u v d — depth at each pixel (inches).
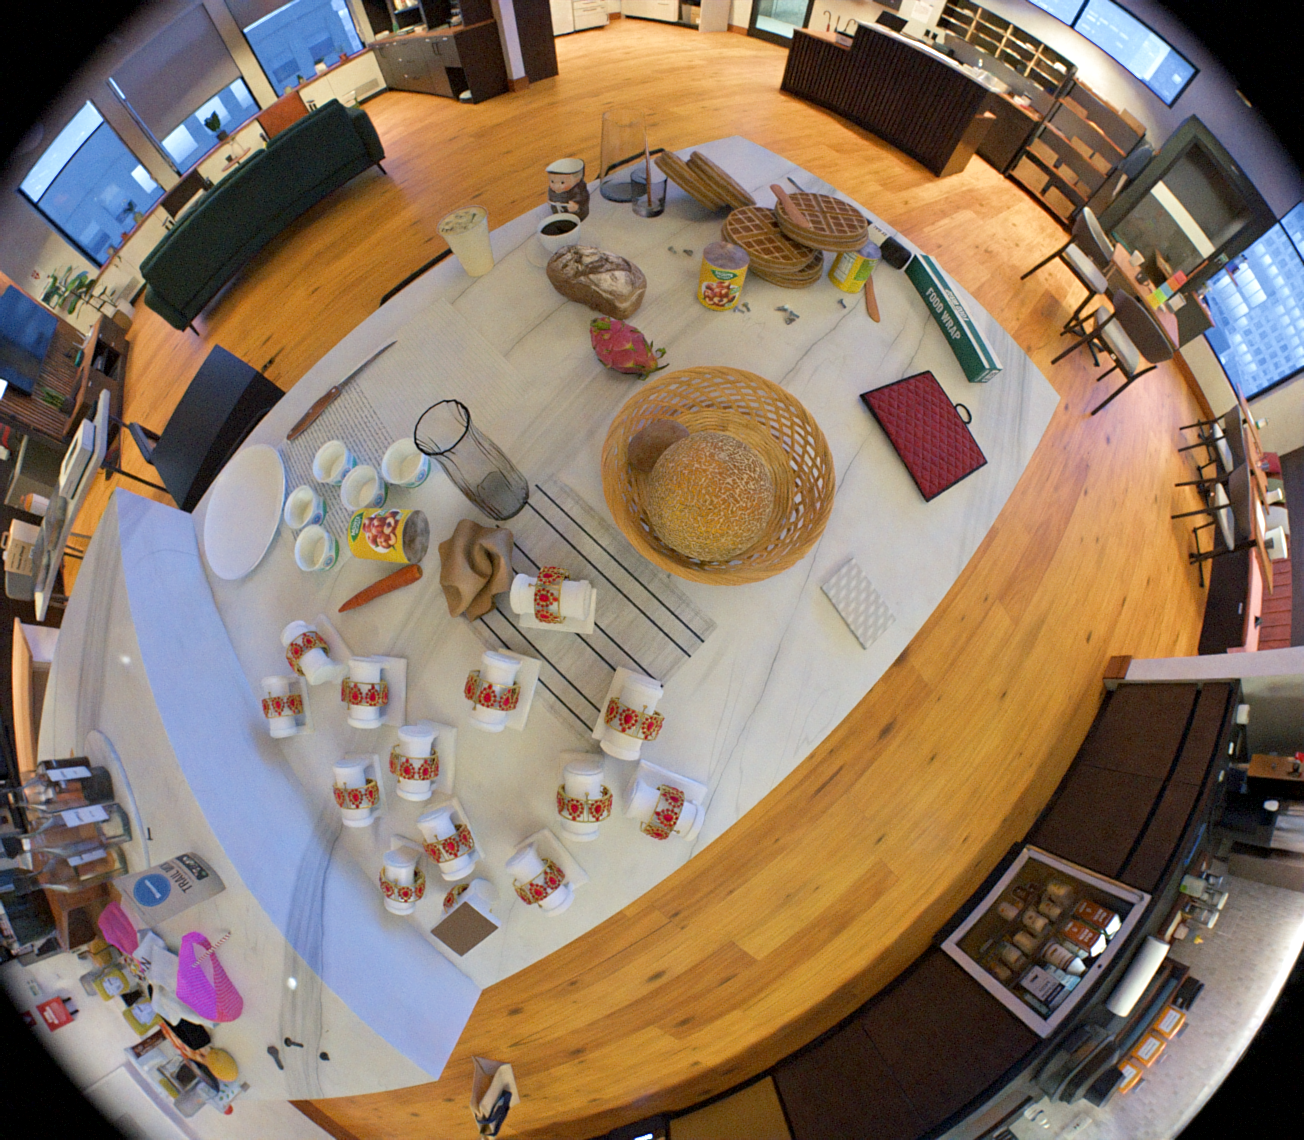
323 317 64.63
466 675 21.66
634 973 47.21
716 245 22.10
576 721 21.33
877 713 54.28
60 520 25.80
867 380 25.07
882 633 22.04
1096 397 66.52
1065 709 54.16
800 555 20.08
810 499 22.08
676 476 17.33
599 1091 41.20
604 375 24.61
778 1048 43.73
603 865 20.12
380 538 19.84
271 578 22.22
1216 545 60.40
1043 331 68.81
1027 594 57.49
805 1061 38.45
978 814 51.41
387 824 20.03
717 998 46.33
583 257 21.91
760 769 21.14
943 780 52.54
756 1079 40.88
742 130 77.74
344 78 70.80
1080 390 66.34
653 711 20.42
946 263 70.26
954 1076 20.01
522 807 20.58
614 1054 43.55
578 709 21.43
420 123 81.44
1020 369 26.21
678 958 47.83
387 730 21.00
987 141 77.74
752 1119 30.63
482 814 20.42
